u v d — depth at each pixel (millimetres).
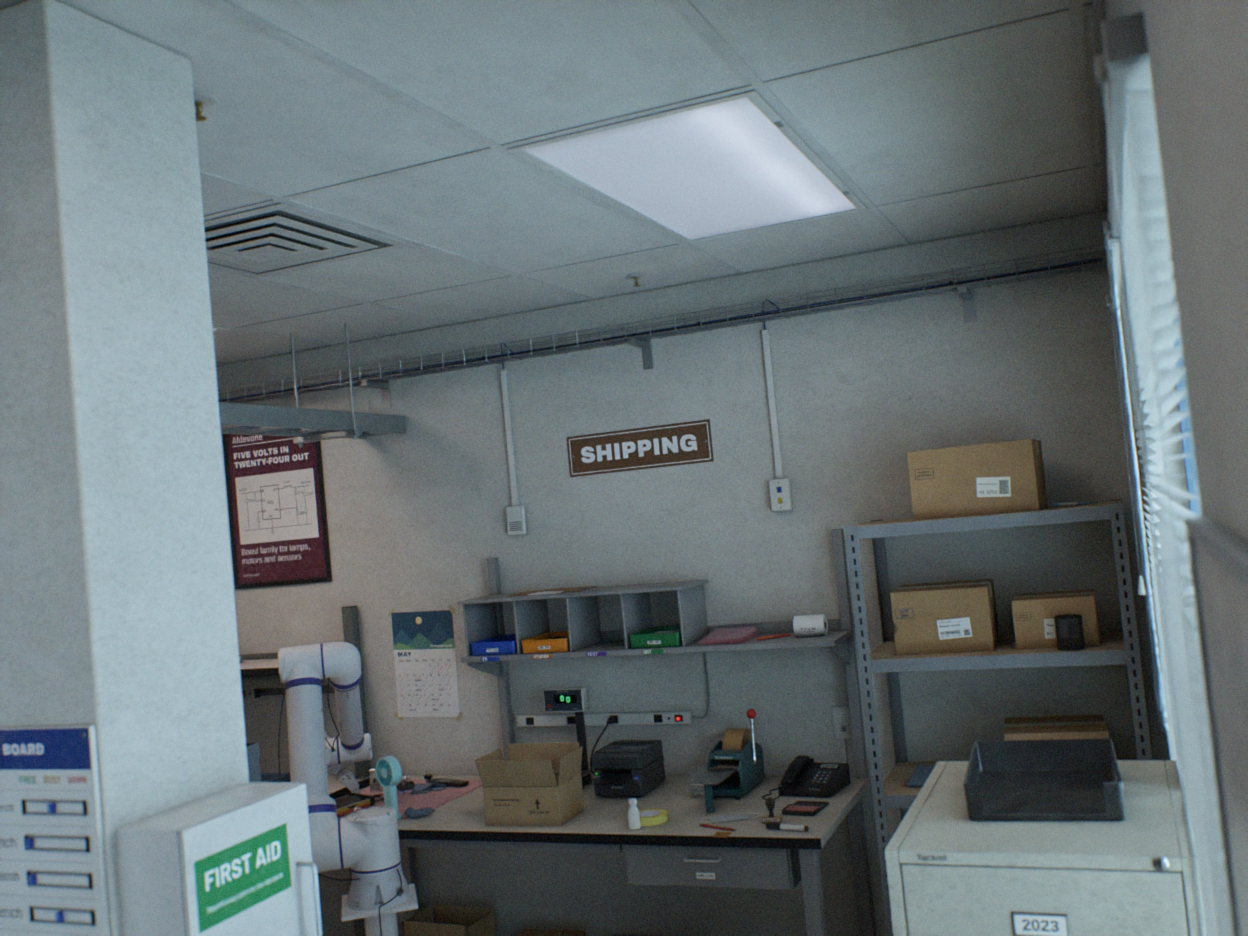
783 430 4266
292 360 4637
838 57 2279
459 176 2813
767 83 2374
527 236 3463
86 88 1773
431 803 4325
